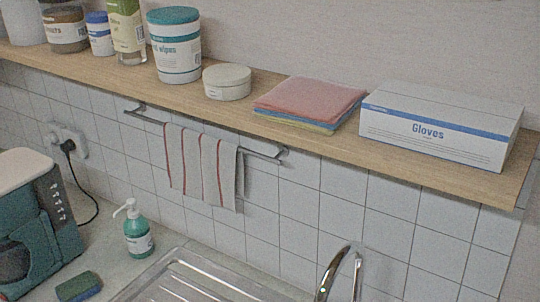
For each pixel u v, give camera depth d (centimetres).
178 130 117.5
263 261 130.8
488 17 74.3
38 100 159.0
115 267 135.1
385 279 109.1
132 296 125.9
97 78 100.4
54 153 169.1
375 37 85.9
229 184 115.6
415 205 95.9
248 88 90.9
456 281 98.5
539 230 85.0
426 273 101.9
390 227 101.7
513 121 67.6
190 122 122.1
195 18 92.1
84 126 150.5
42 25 119.1
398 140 73.5
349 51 89.9
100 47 110.1
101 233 147.6
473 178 66.5
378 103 73.4
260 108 82.3
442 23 78.5
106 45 110.2
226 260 136.5
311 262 120.3
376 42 86.2
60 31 110.4
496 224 88.0
